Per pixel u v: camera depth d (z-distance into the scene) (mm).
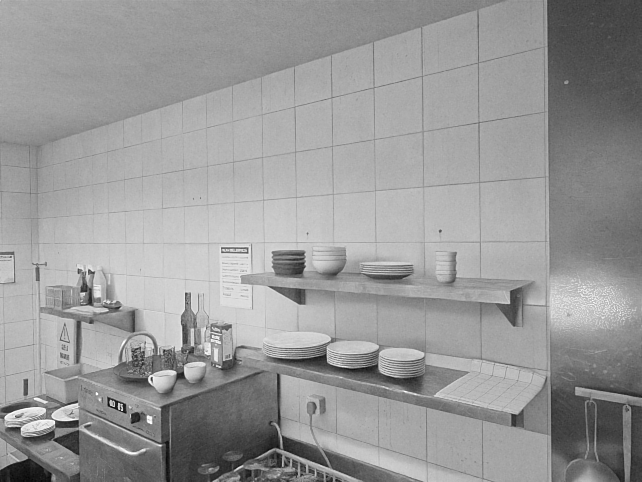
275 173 2062
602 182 1299
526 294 1428
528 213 1421
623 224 1271
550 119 1377
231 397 1812
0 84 2161
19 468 2736
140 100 2442
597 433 1317
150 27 1600
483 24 1494
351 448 1838
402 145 1678
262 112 2105
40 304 3603
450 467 1588
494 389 1333
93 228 3073
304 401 1982
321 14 1524
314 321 1941
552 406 1388
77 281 3223
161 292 2611
